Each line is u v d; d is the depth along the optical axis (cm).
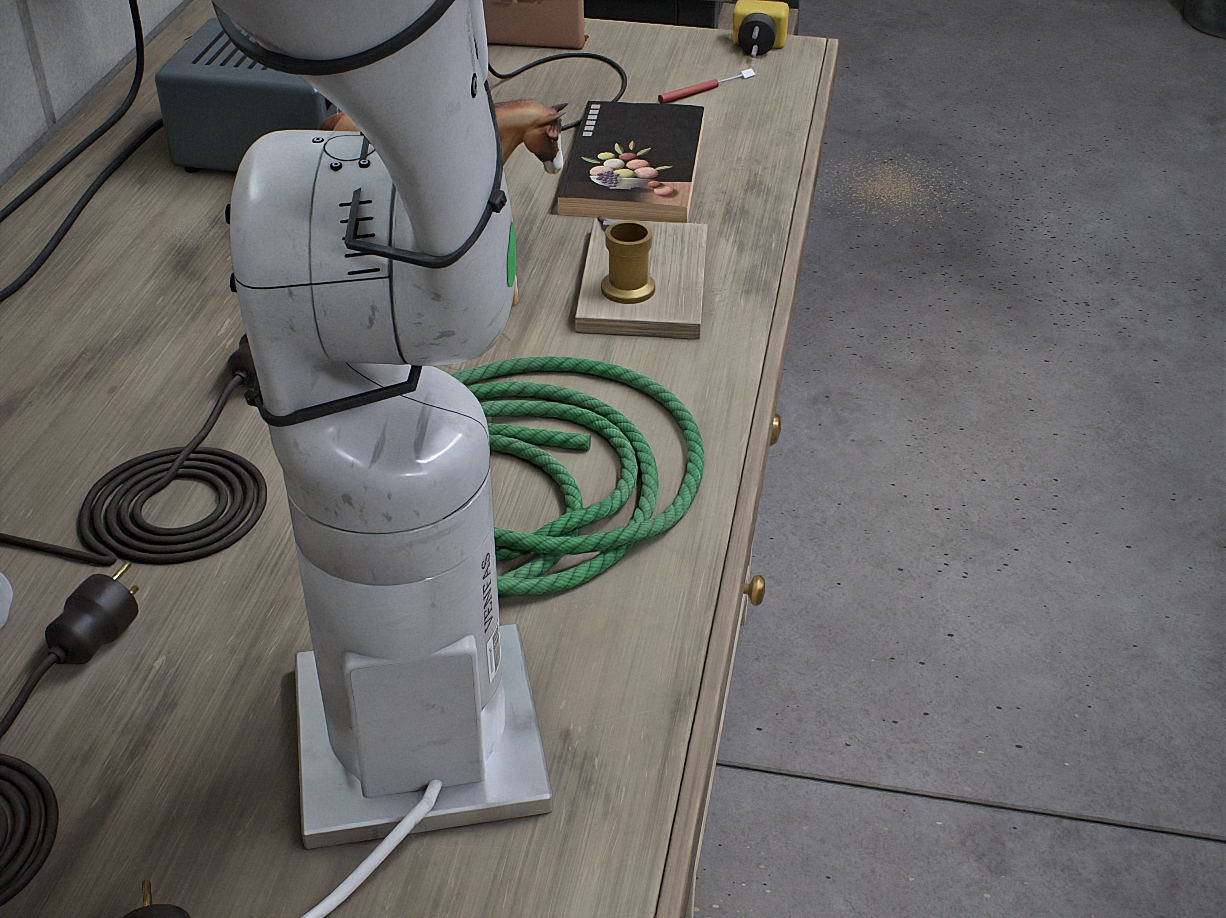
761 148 131.2
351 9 43.7
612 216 121.6
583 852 74.1
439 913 71.4
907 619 199.0
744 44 145.1
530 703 79.7
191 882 72.6
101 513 93.1
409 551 65.2
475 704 72.1
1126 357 245.8
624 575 89.4
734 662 192.9
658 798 76.7
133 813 75.8
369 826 73.8
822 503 217.1
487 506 68.0
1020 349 247.4
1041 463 224.5
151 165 128.1
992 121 310.8
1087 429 230.9
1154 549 210.0
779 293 113.3
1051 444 228.0
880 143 303.0
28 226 120.1
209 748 79.0
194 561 90.1
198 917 71.1
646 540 91.8
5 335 108.3
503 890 72.4
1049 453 226.3
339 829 73.5
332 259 56.3
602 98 138.5
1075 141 304.2
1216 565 207.5
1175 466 224.1
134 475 96.0
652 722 80.6
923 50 337.5
